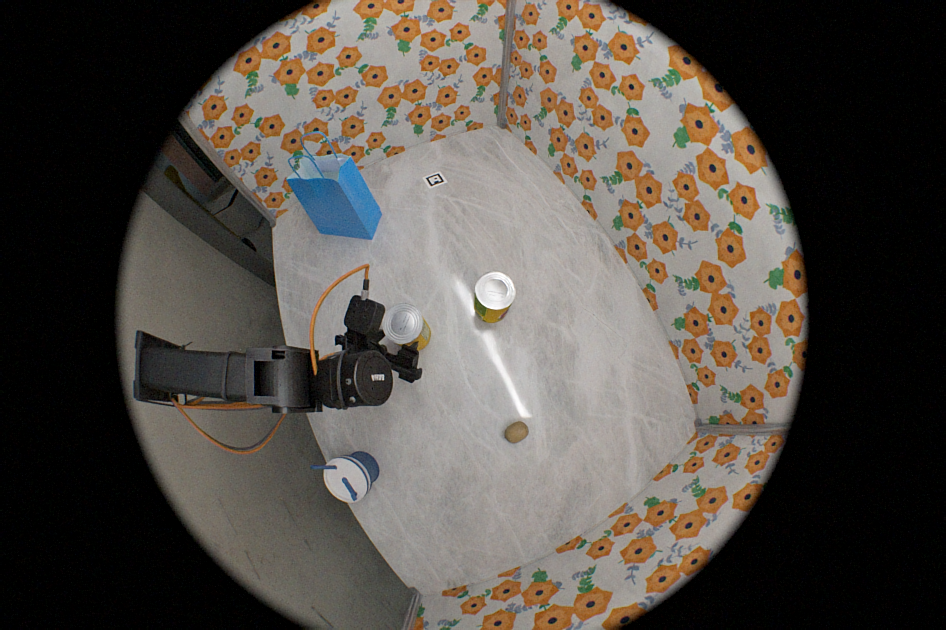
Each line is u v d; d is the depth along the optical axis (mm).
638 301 545
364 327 308
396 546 397
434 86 513
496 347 524
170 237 408
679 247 380
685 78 139
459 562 384
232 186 2170
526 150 698
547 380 502
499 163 677
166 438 237
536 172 665
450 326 539
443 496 438
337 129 512
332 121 479
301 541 486
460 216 618
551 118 521
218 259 713
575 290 556
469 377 508
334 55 297
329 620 262
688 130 214
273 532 411
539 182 652
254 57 171
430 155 694
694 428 439
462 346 527
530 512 420
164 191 396
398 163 689
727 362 323
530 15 272
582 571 268
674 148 268
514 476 447
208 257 643
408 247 596
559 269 571
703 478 275
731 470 217
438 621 237
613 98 315
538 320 538
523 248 588
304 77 311
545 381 501
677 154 270
